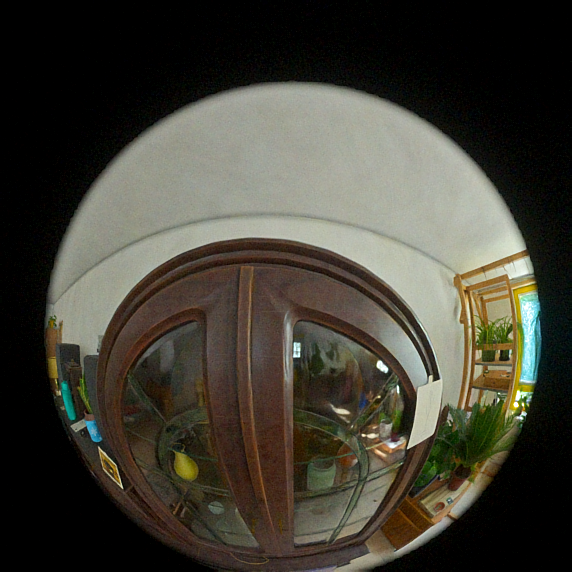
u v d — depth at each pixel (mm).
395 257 738
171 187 308
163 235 571
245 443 174
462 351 816
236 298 195
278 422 190
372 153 229
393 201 447
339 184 431
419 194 334
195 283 188
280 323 200
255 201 544
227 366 188
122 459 118
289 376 205
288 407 201
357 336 222
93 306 443
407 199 398
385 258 724
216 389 183
